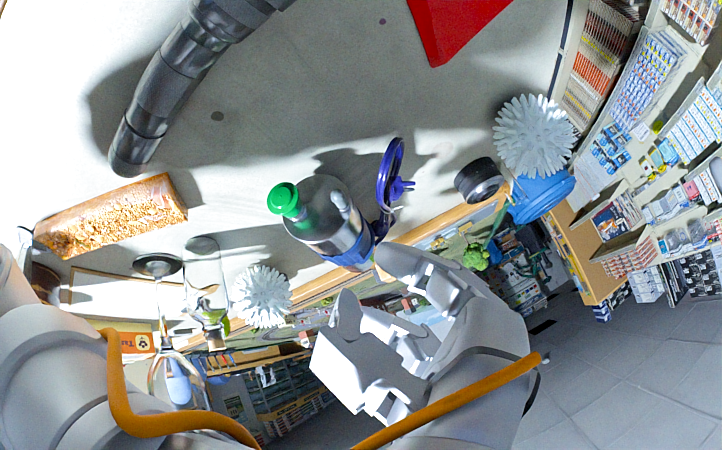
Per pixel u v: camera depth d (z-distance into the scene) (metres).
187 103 0.097
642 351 1.094
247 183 0.171
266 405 3.493
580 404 1.205
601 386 1.197
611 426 0.722
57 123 0.054
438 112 0.177
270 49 0.094
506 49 0.132
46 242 0.085
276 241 0.265
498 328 0.090
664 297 1.371
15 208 0.055
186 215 0.156
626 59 0.611
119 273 0.183
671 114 0.531
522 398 0.064
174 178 0.133
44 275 0.103
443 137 0.210
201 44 0.059
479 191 0.267
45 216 0.081
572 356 2.081
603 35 0.607
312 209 0.166
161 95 0.067
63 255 0.104
